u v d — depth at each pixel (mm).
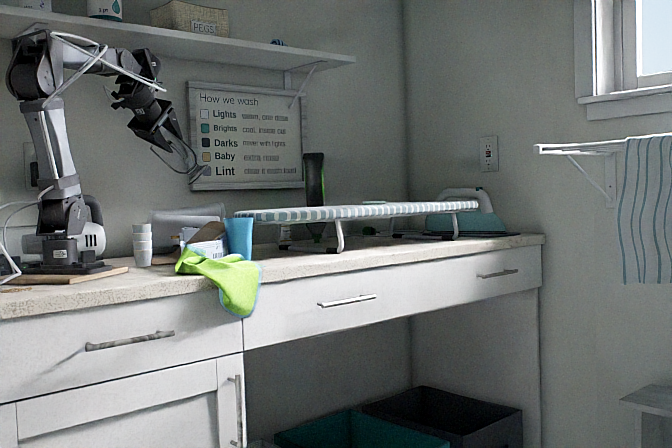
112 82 1724
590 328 1946
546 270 2045
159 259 1585
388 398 2267
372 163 2345
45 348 1074
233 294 1272
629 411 1870
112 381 1148
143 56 1540
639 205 1431
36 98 1272
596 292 1925
